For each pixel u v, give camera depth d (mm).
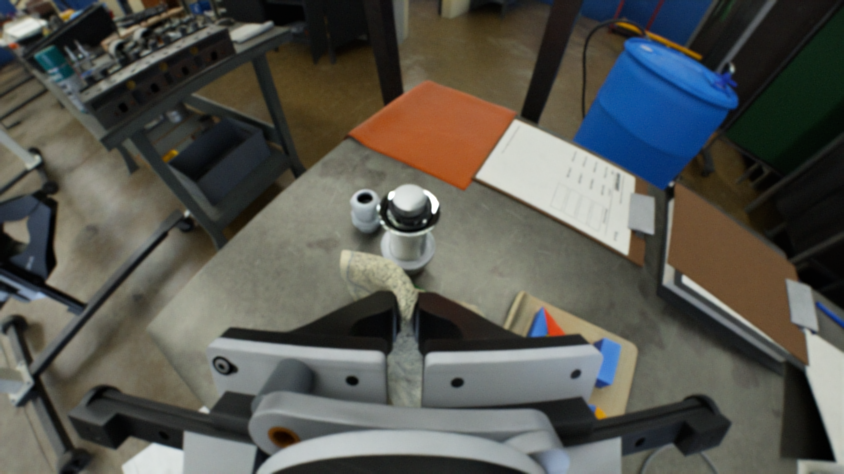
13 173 1623
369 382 59
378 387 59
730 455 241
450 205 434
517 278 374
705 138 824
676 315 349
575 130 2000
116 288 1055
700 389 290
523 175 472
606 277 380
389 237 349
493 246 399
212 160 1318
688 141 833
